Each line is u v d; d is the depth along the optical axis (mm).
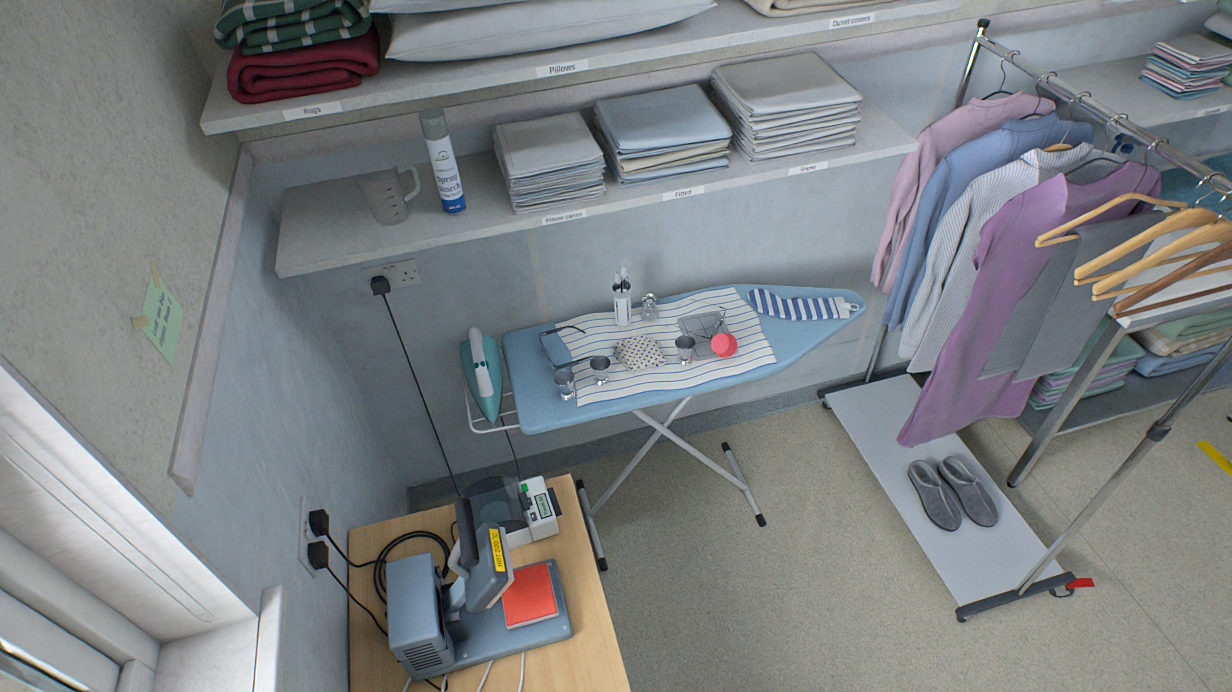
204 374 1061
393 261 1869
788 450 2721
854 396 2737
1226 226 1325
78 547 863
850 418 2662
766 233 2162
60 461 758
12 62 780
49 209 788
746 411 2814
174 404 977
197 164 1265
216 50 1402
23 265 722
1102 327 2484
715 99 1716
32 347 707
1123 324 1908
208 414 1059
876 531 2459
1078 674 2090
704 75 1711
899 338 2748
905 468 2493
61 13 909
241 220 1384
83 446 754
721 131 1517
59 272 781
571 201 1532
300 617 1257
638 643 2229
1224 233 1338
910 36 1790
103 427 797
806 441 2747
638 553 2449
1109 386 2498
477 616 1459
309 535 1385
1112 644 2146
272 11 1131
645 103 1635
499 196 1568
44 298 744
